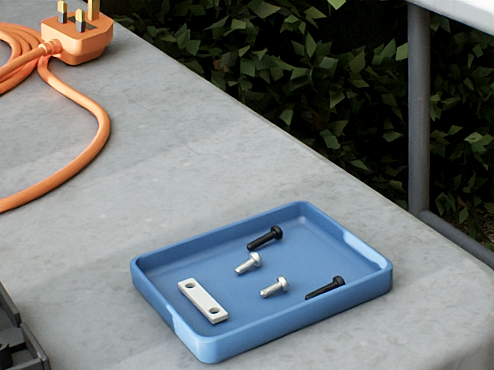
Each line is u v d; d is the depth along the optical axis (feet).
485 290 1.442
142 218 1.708
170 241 1.633
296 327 1.379
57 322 1.447
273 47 5.036
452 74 5.543
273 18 4.857
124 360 1.357
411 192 3.781
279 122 5.221
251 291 1.471
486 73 5.535
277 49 5.053
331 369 1.309
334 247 1.560
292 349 1.355
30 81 2.332
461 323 1.375
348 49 5.285
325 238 1.584
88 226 1.696
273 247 1.576
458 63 5.663
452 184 5.810
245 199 1.742
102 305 1.480
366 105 5.501
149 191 1.793
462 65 5.653
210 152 1.917
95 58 2.427
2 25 2.686
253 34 4.620
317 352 1.345
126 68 2.355
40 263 1.598
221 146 1.937
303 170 1.823
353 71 4.853
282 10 4.760
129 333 1.413
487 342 1.356
